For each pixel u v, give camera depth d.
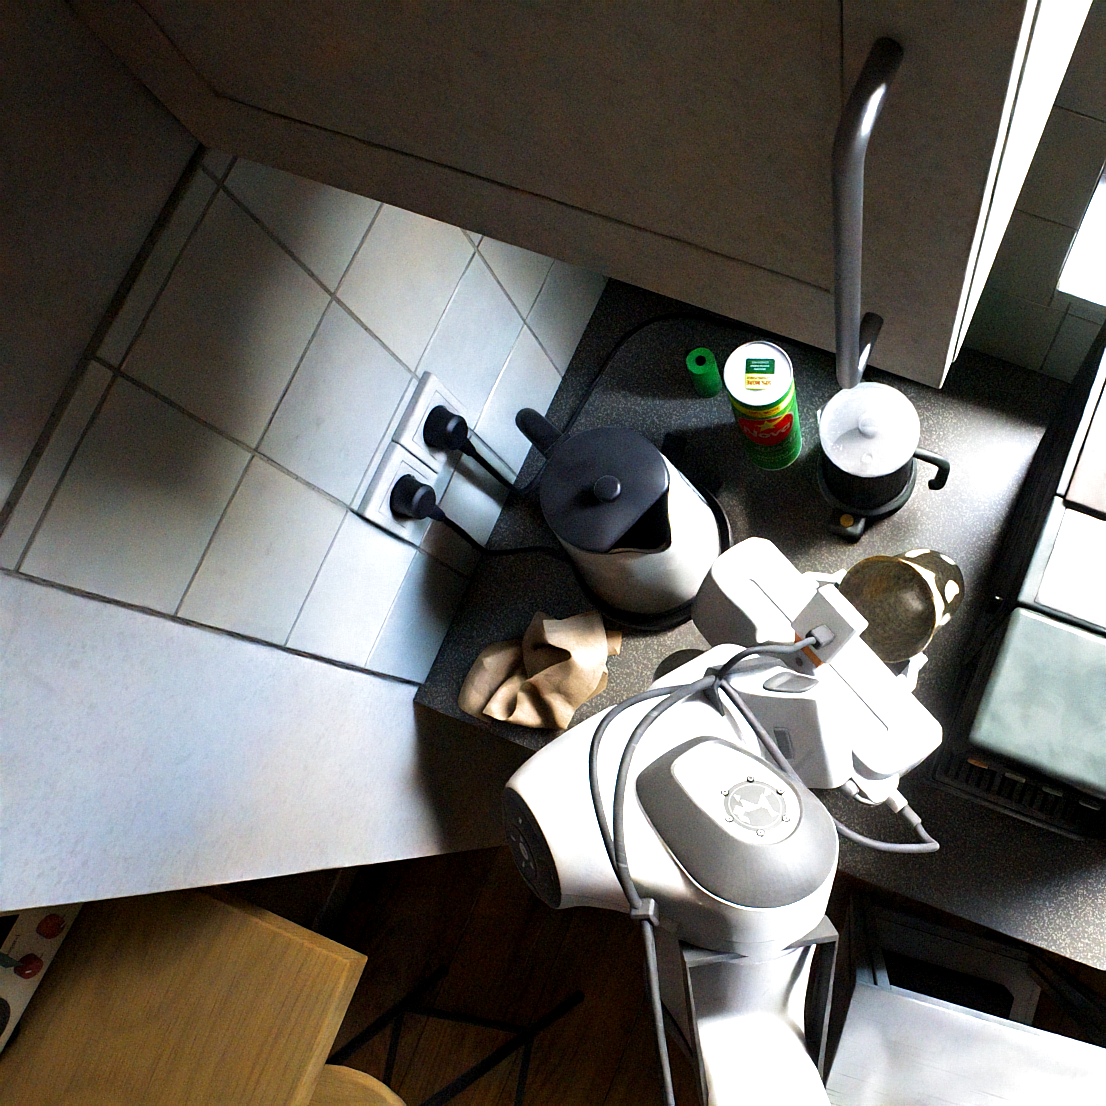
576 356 1.062
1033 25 0.262
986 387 1.049
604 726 0.451
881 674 0.631
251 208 0.553
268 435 0.639
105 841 0.625
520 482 1.036
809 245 0.387
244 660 0.708
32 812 0.555
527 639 0.963
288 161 0.486
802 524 1.023
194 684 0.663
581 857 0.448
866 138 0.263
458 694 0.994
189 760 0.684
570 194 0.416
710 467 1.036
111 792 0.616
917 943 1.671
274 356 0.617
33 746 0.540
